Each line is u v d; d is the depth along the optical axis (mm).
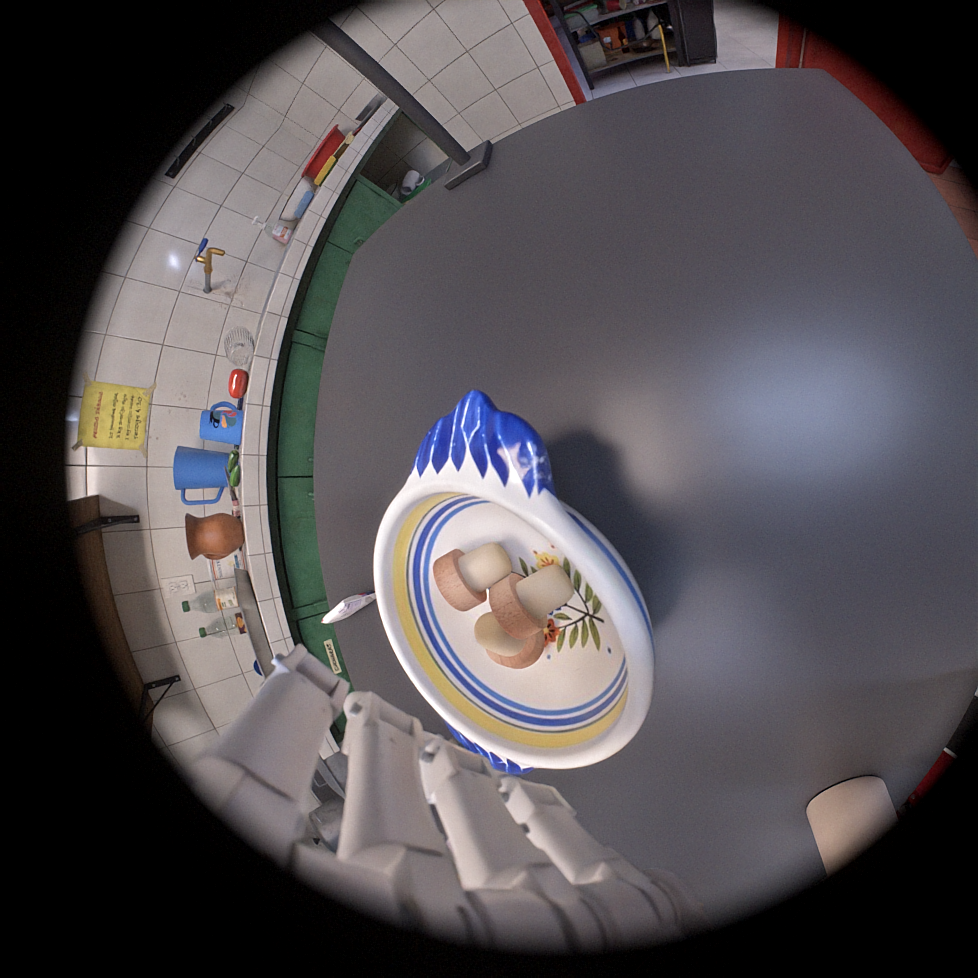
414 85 399
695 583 114
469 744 89
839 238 75
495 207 179
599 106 138
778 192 88
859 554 78
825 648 79
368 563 238
